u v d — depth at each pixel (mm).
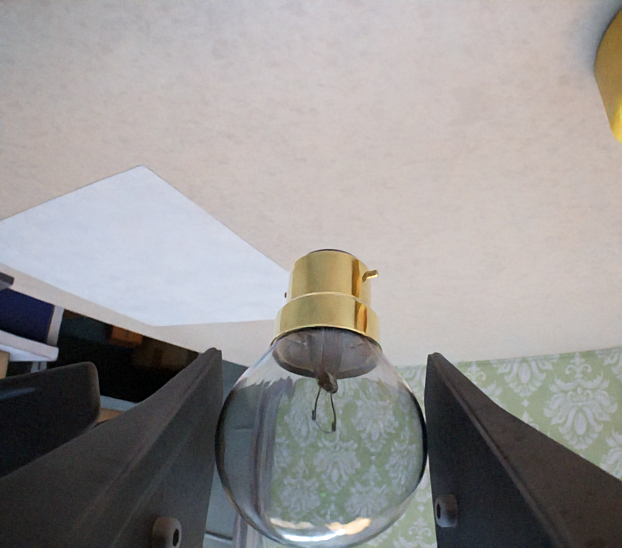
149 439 66
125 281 507
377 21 175
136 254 429
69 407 88
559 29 165
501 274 407
